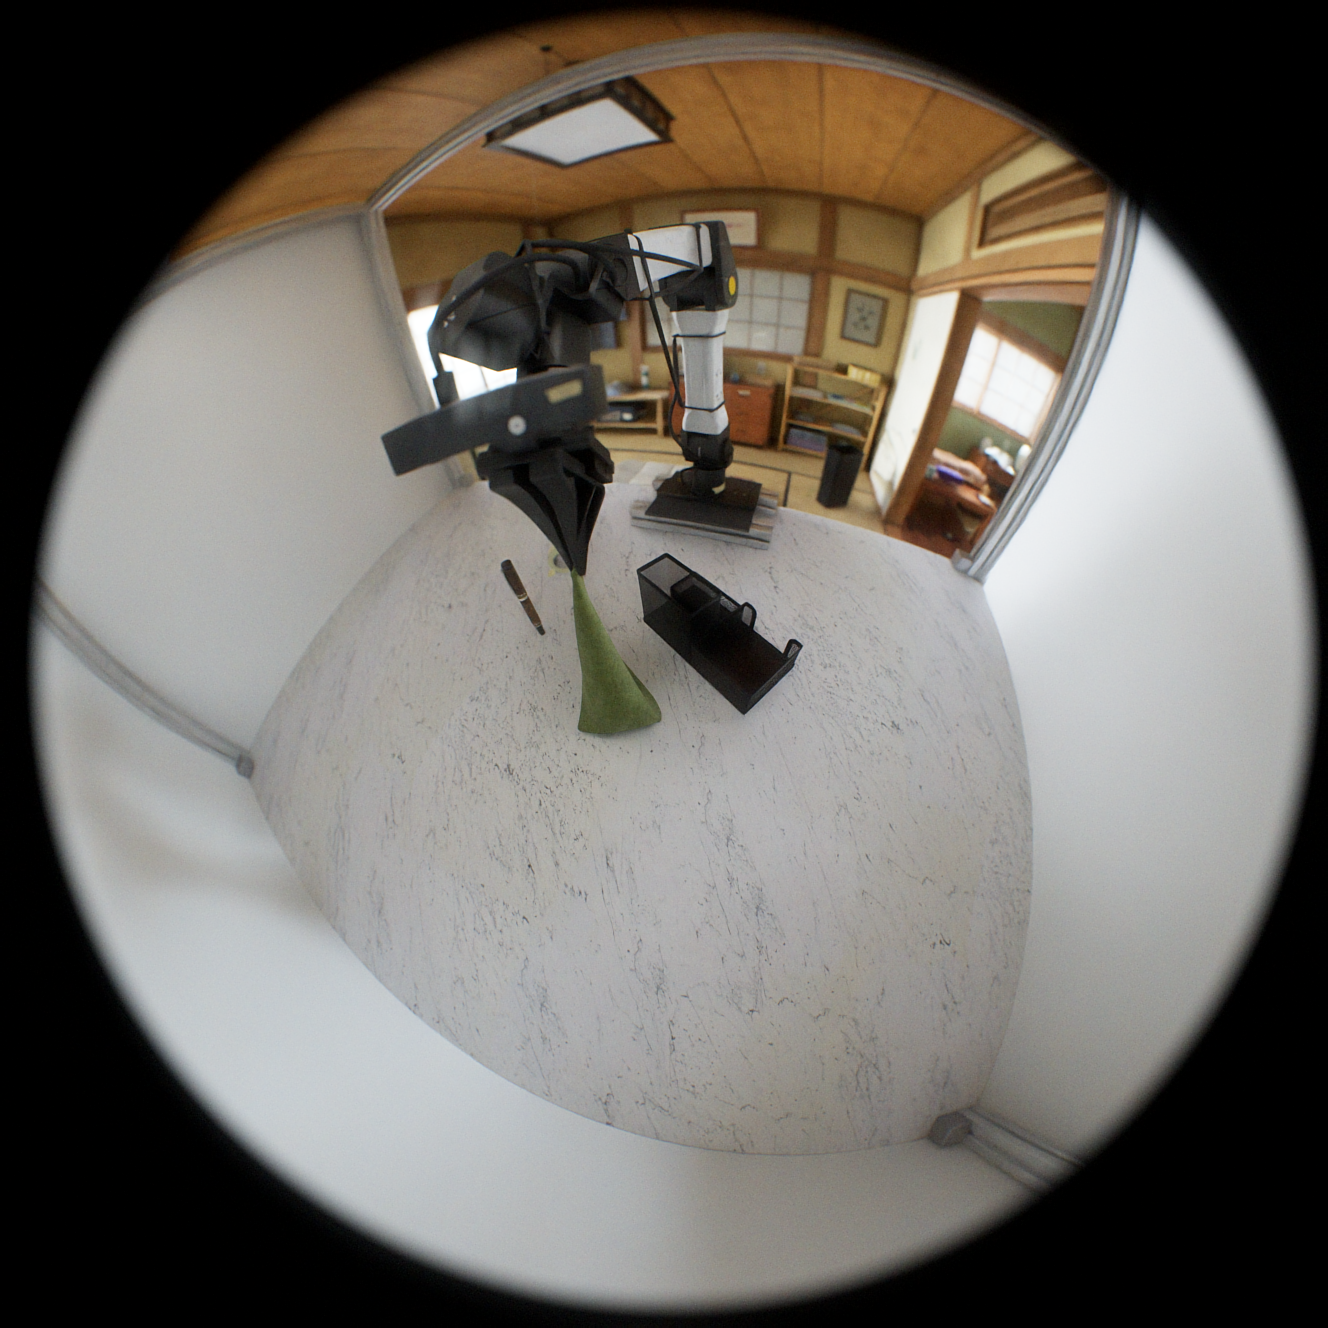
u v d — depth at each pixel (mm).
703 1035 198
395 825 313
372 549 629
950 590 516
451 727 394
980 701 384
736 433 2837
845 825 315
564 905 280
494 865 299
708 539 589
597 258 110
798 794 340
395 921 242
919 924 237
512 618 499
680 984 233
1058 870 187
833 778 347
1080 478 218
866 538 598
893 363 1909
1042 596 338
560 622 489
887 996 196
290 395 244
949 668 420
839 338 1942
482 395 101
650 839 321
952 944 212
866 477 2651
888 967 217
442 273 1031
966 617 478
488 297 90
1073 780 218
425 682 436
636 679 427
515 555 592
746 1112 133
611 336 2476
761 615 483
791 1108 130
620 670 331
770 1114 128
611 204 1185
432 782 350
